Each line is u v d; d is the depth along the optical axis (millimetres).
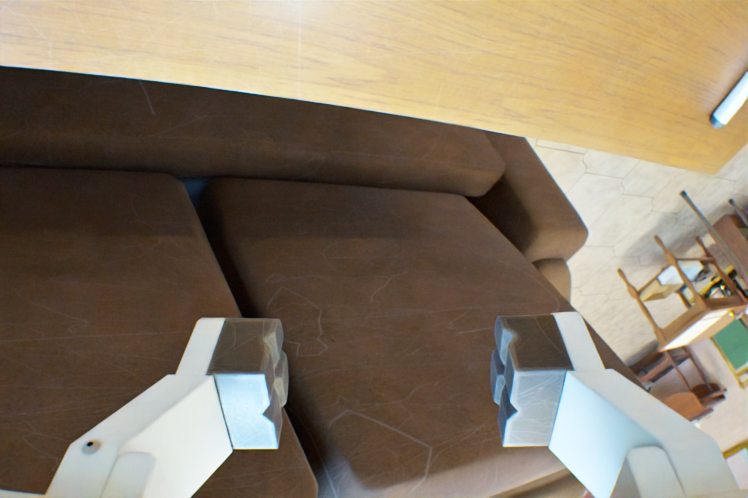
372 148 999
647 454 72
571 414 90
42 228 625
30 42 270
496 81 416
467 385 666
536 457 646
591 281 2974
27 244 595
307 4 313
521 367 90
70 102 748
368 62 363
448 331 737
